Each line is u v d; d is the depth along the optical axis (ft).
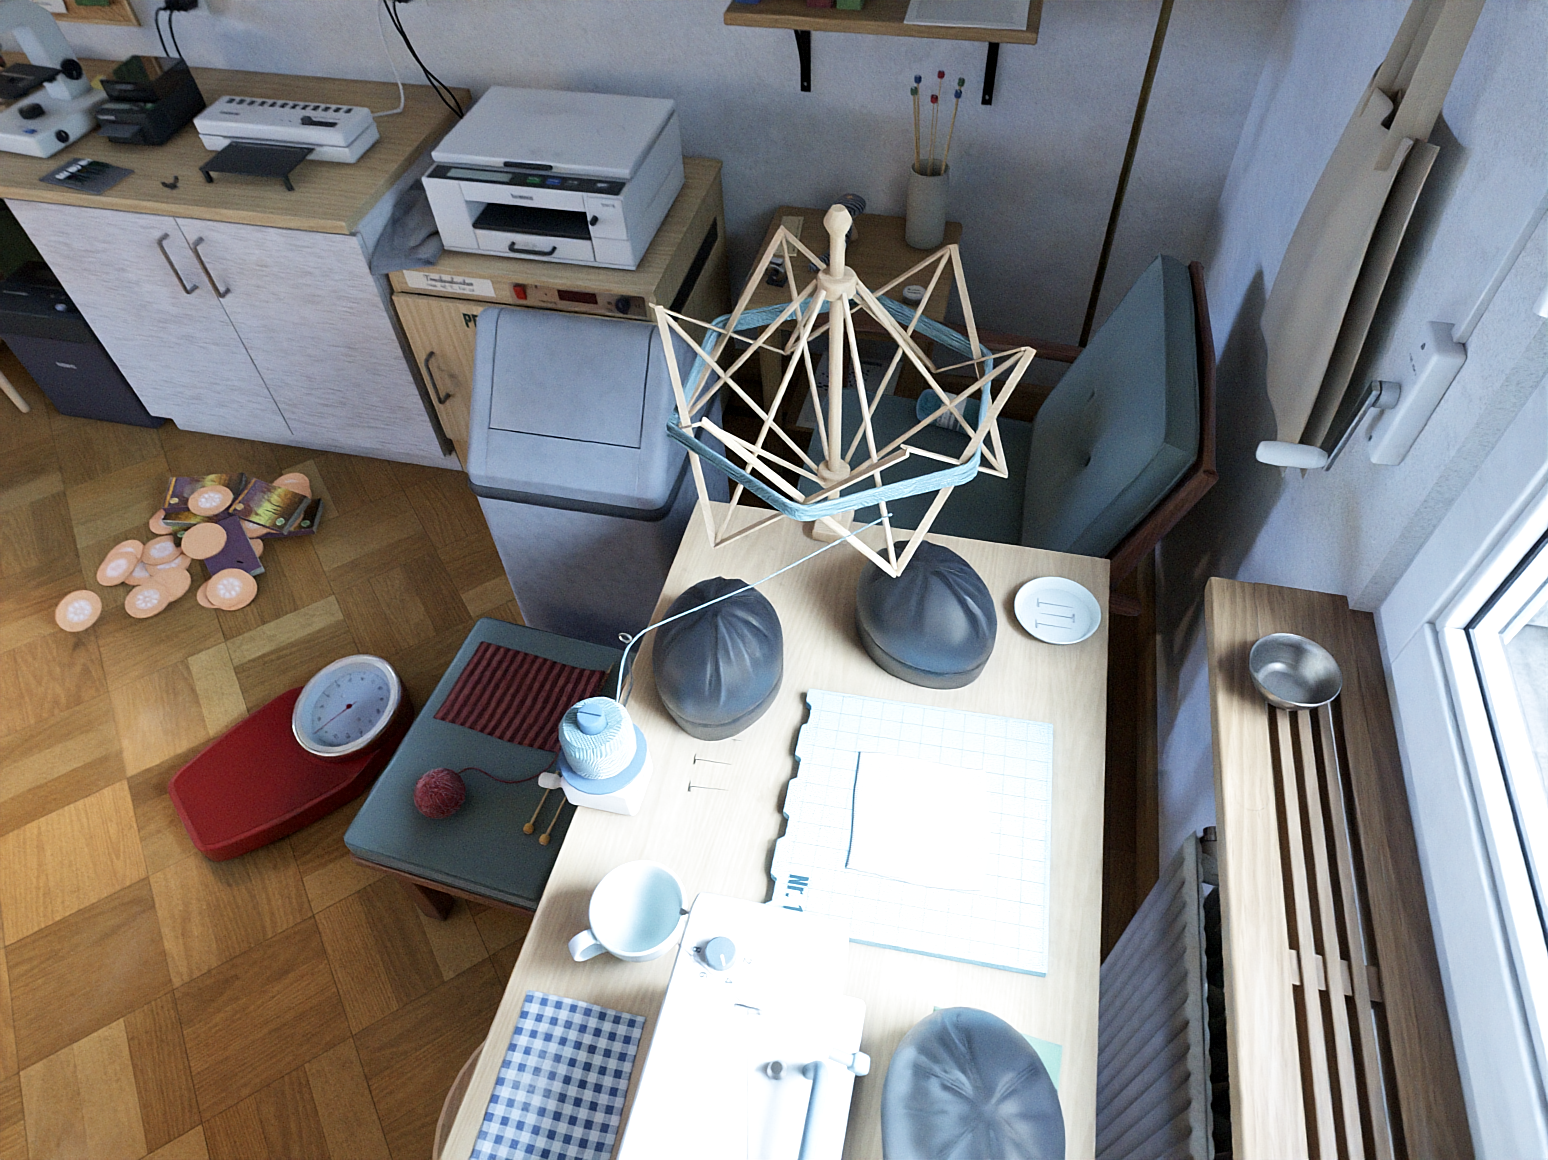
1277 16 6.092
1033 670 4.139
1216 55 6.331
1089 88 6.653
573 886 3.598
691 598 3.902
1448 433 3.103
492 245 6.643
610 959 3.426
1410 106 3.303
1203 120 6.645
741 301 4.308
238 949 5.931
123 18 7.839
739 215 7.982
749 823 3.735
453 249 6.746
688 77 7.214
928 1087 2.776
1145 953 4.147
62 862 6.322
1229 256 6.449
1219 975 3.794
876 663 4.173
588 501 5.369
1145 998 4.062
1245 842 3.079
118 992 5.790
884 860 3.570
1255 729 3.333
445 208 6.504
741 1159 2.190
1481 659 2.917
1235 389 5.768
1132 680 6.962
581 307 6.721
